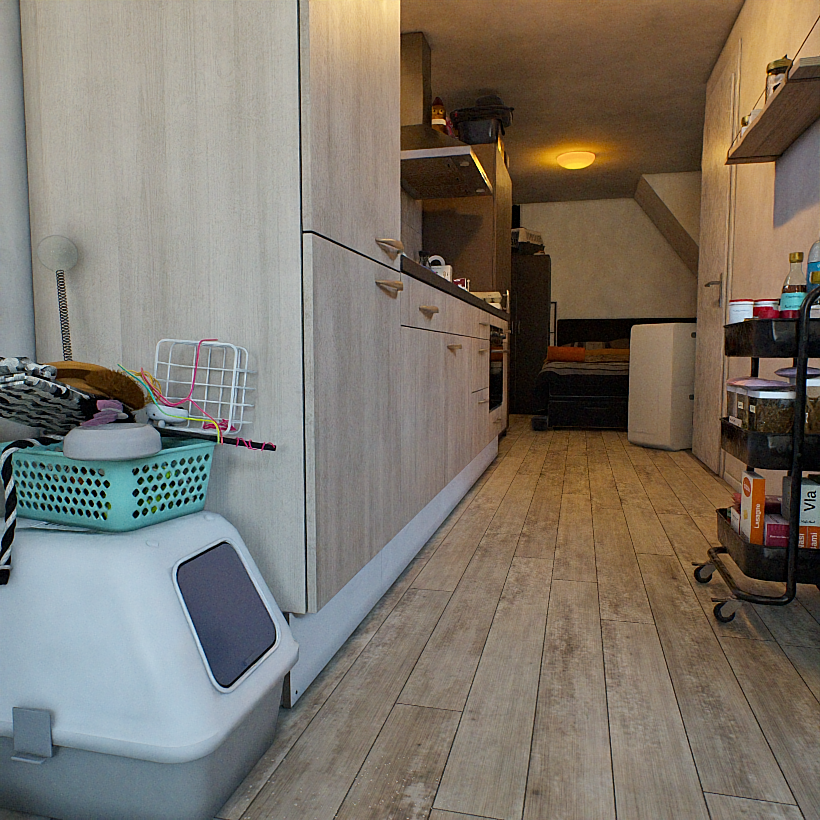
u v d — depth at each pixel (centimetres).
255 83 116.4
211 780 93.0
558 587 191.4
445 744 114.2
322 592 124.6
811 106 215.2
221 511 124.9
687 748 113.1
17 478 106.1
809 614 171.4
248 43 116.1
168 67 120.1
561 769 107.4
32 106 127.7
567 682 135.9
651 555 221.9
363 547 148.1
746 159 273.6
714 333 379.8
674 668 141.9
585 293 775.6
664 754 111.4
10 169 126.1
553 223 778.0
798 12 250.5
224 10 116.6
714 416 374.9
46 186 128.4
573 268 776.6
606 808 98.1
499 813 97.1
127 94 122.6
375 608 175.6
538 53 393.3
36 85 127.1
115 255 125.9
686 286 748.6
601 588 190.6
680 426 461.8
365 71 142.7
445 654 148.6
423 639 156.4
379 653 149.1
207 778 91.9
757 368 191.8
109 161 124.6
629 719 122.1
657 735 117.0
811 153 233.0
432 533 246.1
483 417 332.3
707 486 338.2
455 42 379.5
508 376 535.6
